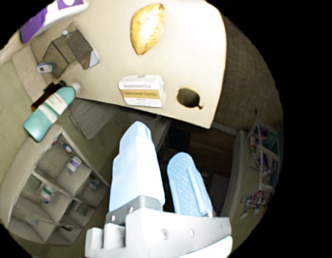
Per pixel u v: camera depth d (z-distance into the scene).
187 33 0.150
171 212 1.990
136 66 0.257
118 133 1.240
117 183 0.079
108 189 0.975
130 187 0.065
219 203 1.569
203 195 0.092
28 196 0.526
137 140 0.086
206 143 1.574
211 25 0.110
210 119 0.262
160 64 0.228
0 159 0.359
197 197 0.090
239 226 0.547
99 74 0.323
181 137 1.736
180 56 0.194
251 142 0.870
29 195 0.533
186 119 0.301
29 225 0.492
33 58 0.370
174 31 0.159
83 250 0.698
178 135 1.739
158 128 1.299
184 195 0.105
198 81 0.214
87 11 0.170
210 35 0.129
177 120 1.563
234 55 0.625
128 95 0.289
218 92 0.205
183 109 0.284
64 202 0.617
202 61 0.178
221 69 0.167
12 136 0.415
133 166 0.074
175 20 0.139
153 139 1.231
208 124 0.275
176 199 0.107
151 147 0.092
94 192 0.972
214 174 1.914
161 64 0.227
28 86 0.412
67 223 0.656
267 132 0.717
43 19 0.091
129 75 0.285
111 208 0.069
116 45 0.233
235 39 0.485
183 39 0.164
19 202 0.384
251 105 0.829
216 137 1.405
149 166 0.073
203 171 2.055
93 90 0.386
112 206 0.069
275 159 0.516
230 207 0.709
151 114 0.910
